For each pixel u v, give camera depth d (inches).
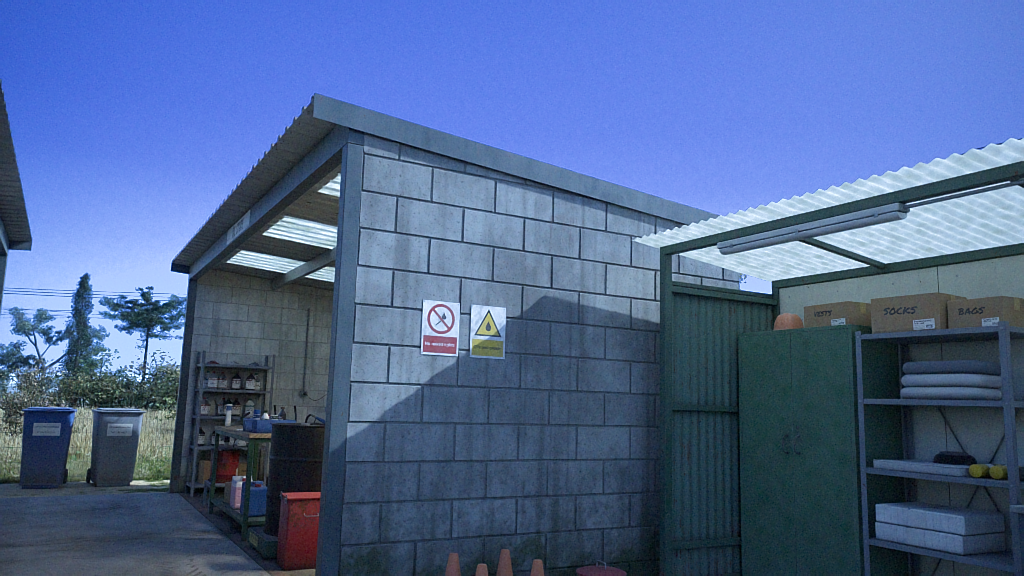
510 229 196.71
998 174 133.14
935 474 164.04
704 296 213.02
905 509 168.95
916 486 185.02
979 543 160.70
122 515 311.22
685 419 206.03
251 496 275.86
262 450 406.96
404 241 181.67
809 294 216.78
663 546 195.68
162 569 218.30
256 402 408.04
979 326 162.79
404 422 177.05
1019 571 147.33
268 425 275.35
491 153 195.12
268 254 352.59
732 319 218.77
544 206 202.73
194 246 351.28
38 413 390.46
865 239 181.89
